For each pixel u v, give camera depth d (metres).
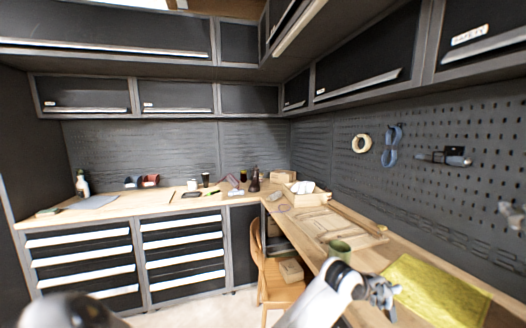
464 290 0.572
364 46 0.782
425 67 0.568
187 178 1.804
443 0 0.515
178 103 1.492
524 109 0.503
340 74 0.934
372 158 0.992
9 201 1.074
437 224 0.720
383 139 0.922
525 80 0.499
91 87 1.332
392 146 0.825
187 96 1.500
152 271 1.358
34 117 1.262
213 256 1.427
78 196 1.564
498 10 0.422
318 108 1.140
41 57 1.019
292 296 1.084
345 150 1.189
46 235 1.149
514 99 0.519
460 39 0.487
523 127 0.507
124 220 1.246
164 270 1.380
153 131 1.656
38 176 1.262
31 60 1.059
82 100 1.333
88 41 1.031
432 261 0.704
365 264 0.697
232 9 1.657
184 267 1.415
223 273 1.485
